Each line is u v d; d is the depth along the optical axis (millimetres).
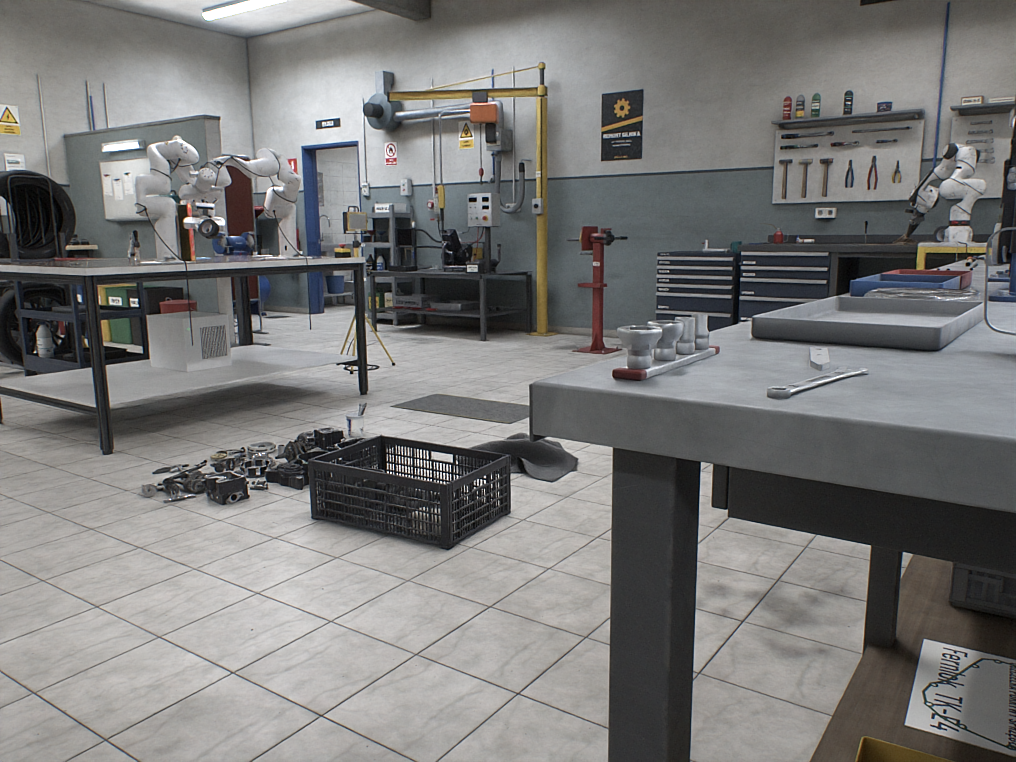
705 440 503
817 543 2599
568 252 7786
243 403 4799
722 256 6407
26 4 7854
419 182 8709
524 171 7747
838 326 738
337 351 6886
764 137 6566
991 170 5679
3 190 5230
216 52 9599
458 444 3840
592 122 7425
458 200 8447
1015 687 1383
